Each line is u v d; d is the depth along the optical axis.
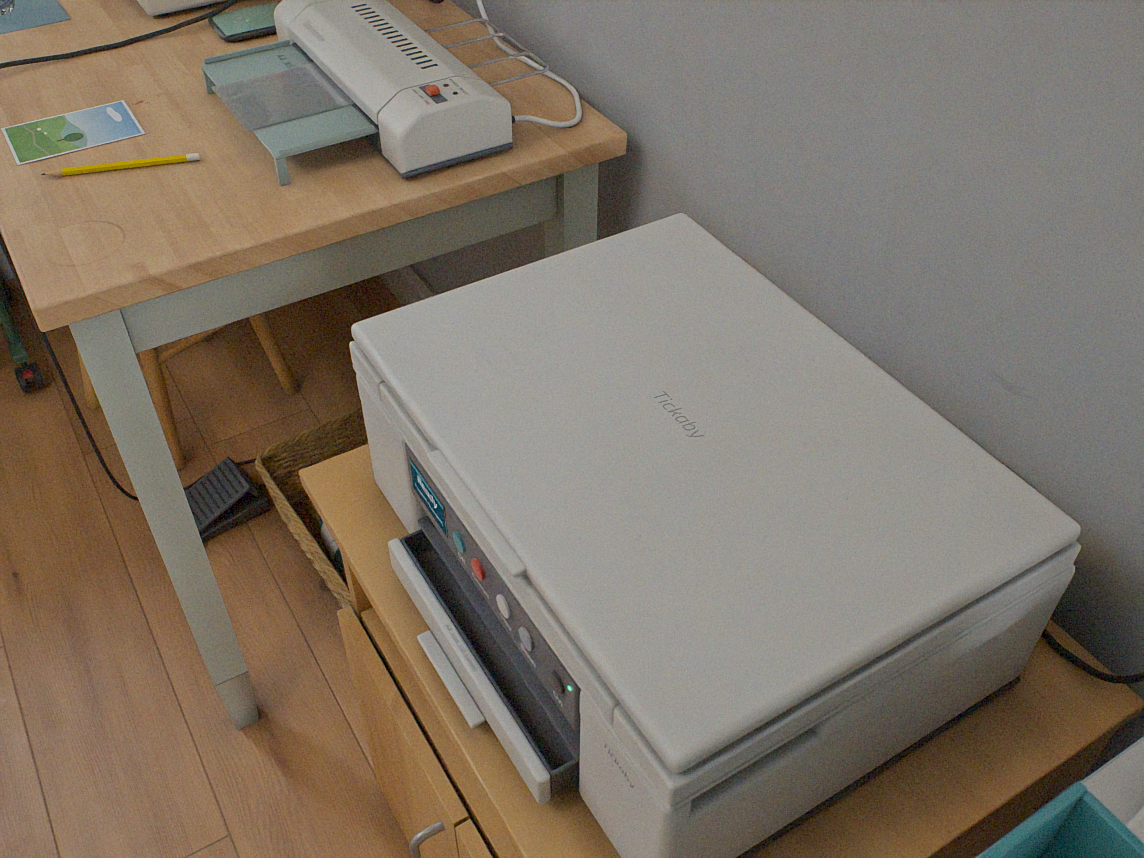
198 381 1.946
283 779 1.372
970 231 0.801
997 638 0.687
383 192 1.025
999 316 0.806
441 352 0.773
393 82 1.045
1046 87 0.701
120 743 1.409
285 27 1.195
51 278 0.918
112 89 1.182
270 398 1.913
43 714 1.440
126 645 1.523
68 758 1.393
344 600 1.480
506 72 1.218
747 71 0.959
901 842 0.698
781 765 0.614
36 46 1.263
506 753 0.743
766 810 0.646
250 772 1.379
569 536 0.645
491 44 1.274
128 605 1.574
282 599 1.584
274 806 1.345
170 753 1.399
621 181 1.222
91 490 1.745
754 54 0.942
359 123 1.060
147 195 1.018
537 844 0.696
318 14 1.166
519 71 1.220
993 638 0.682
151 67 1.223
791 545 0.640
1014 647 0.720
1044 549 0.642
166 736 1.417
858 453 0.698
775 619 0.600
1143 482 0.747
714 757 0.558
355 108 1.084
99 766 1.384
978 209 0.787
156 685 1.474
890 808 0.715
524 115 1.094
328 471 0.944
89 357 0.971
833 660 0.580
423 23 1.318
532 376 0.754
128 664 1.499
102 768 1.382
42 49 1.257
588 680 0.599
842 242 0.930
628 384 0.748
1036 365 0.792
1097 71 0.666
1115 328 0.721
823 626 0.597
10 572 1.619
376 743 1.180
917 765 0.738
